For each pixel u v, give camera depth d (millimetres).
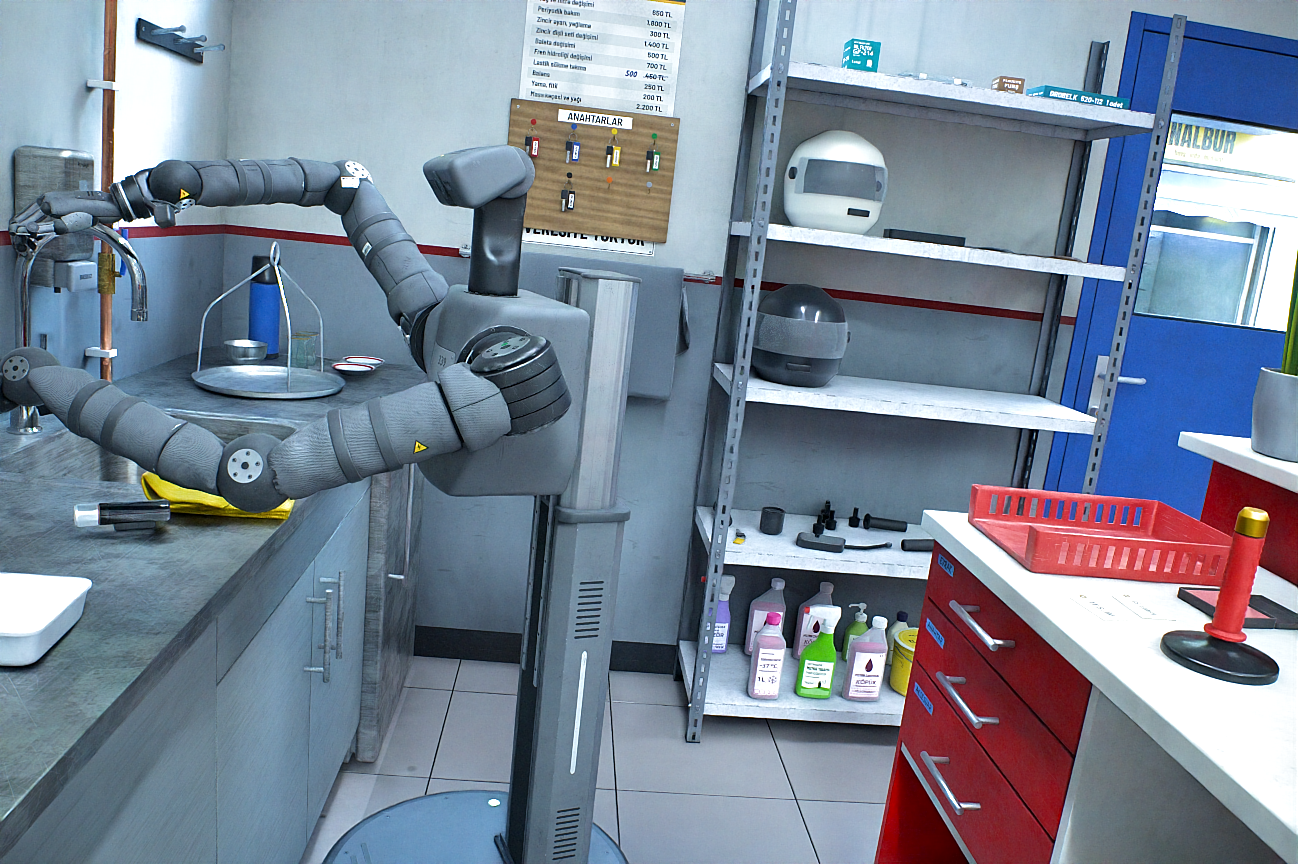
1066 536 1388
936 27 2673
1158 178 2809
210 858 1238
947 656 1595
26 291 1542
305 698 1696
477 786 2318
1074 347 2894
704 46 2639
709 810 2329
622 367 1435
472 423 1149
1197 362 2938
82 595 945
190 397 1990
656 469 2882
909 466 2939
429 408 1148
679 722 2736
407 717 2593
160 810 1053
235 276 2676
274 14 2540
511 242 1369
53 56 1694
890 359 2864
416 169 2652
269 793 1506
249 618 1329
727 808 2346
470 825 1744
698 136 2689
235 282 2679
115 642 925
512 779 1643
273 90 2580
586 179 2678
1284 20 2736
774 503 2932
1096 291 2867
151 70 2093
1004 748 1368
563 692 1505
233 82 2568
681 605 2979
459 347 1326
